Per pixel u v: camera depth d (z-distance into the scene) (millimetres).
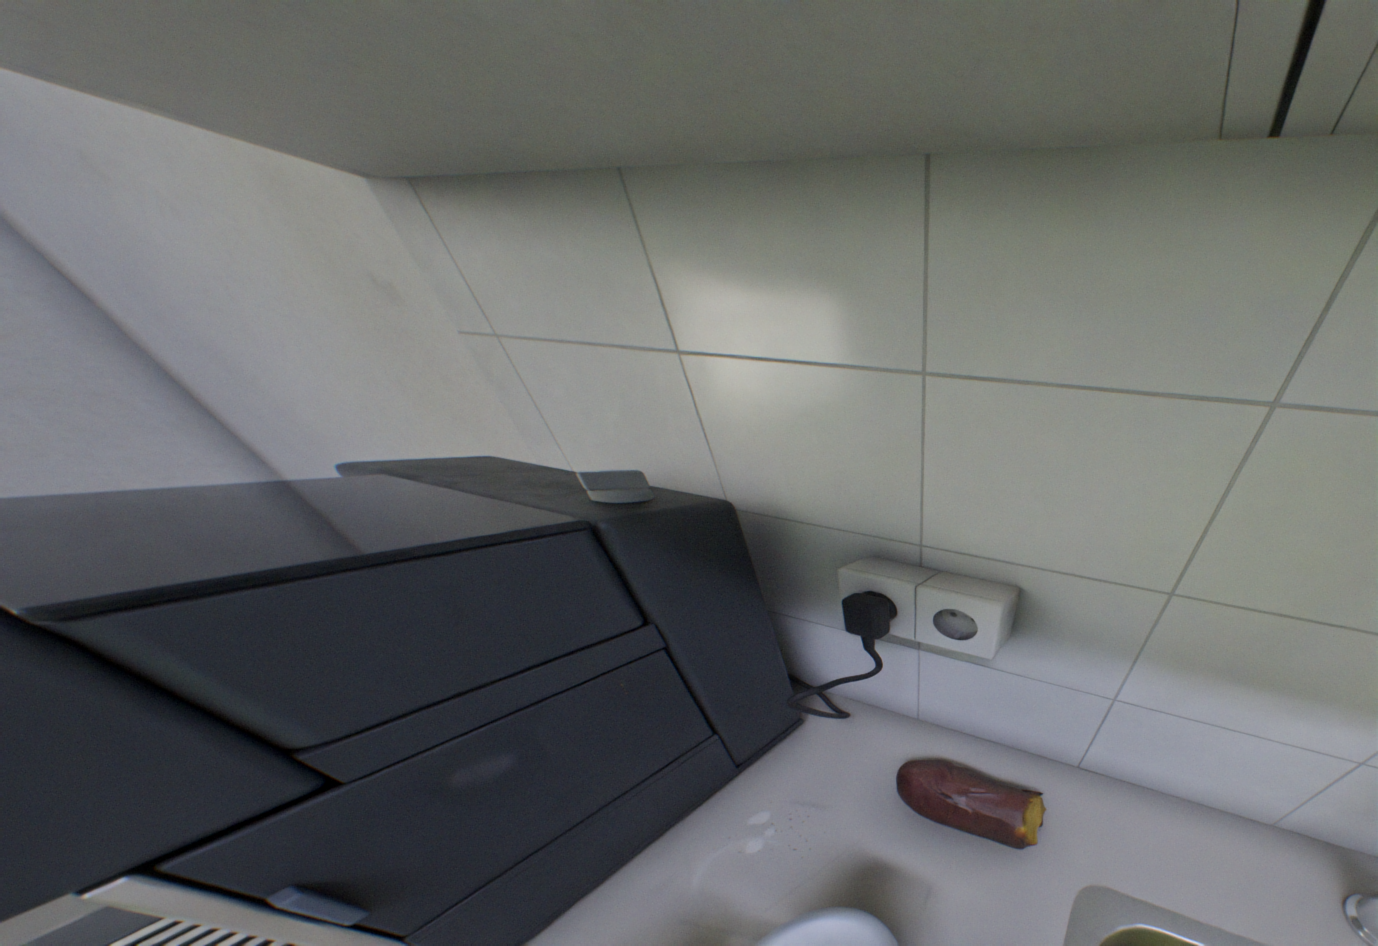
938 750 471
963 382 255
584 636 240
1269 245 181
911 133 183
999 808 359
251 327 463
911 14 126
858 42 139
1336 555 248
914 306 238
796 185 221
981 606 308
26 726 119
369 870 195
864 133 187
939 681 451
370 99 200
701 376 311
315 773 172
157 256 438
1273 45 124
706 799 383
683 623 294
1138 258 196
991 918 322
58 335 530
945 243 216
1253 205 175
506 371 372
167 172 362
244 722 152
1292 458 225
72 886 133
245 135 251
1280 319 194
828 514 355
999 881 347
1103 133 171
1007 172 192
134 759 134
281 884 172
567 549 217
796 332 269
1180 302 201
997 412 259
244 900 167
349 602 161
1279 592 273
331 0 144
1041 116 164
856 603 318
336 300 393
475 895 239
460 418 444
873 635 334
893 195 211
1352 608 264
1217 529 261
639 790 313
